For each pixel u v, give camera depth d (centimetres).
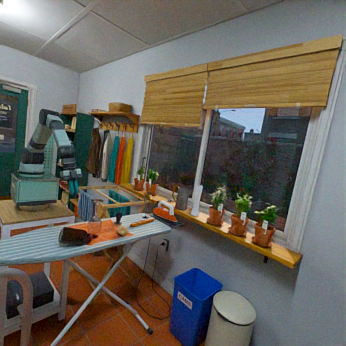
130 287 213.2
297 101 133.1
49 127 121.8
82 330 158.8
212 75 179.2
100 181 330.0
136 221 160.0
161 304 197.1
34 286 161.4
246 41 162.1
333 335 120.4
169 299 205.2
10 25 246.8
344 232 118.0
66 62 349.4
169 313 188.0
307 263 130.3
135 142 264.6
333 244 121.4
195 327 150.9
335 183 121.3
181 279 172.9
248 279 156.8
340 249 119.1
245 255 158.8
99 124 336.9
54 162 396.8
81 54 301.4
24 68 338.1
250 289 155.5
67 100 391.6
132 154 268.8
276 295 142.6
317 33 129.2
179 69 202.3
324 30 126.7
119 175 278.3
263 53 145.2
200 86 186.6
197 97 190.9
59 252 103.9
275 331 142.6
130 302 193.5
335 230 120.9
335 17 123.0
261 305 149.6
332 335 120.8
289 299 136.9
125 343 153.9
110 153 300.5
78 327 160.5
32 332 151.0
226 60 165.8
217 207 168.6
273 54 140.4
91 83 362.0
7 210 140.3
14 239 109.0
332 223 121.9
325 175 124.8
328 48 119.1
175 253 210.8
